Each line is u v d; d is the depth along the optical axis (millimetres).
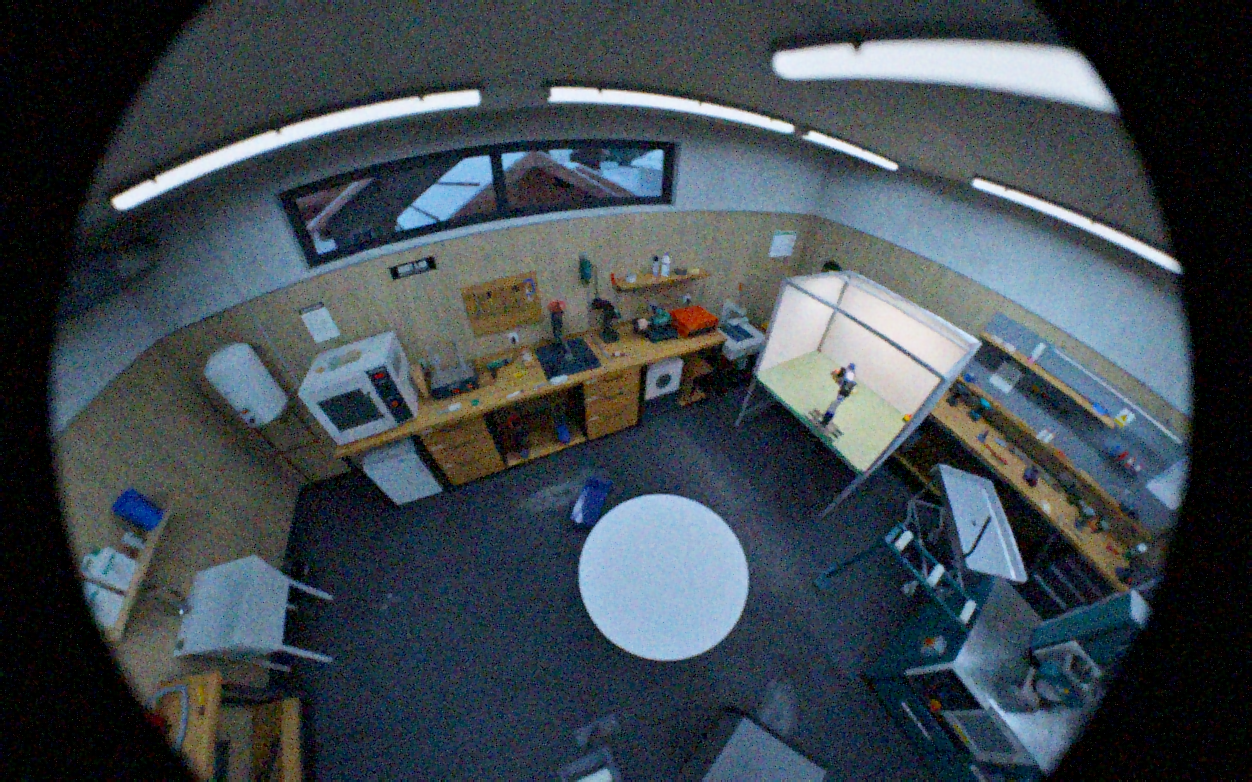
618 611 1376
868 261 2904
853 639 1683
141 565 665
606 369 2580
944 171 1577
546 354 2710
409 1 278
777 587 2048
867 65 355
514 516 2509
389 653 1589
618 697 1543
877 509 2471
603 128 1873
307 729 1080
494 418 3136
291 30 233
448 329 2339
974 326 2073
